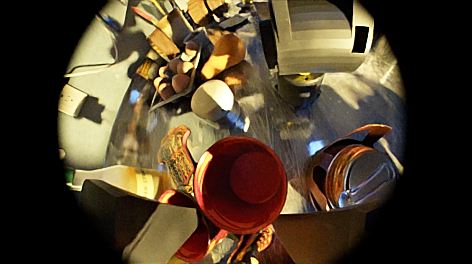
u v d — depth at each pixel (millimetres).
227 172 132
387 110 87
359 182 54
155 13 428
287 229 52
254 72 207
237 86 210
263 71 199
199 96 147
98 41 179
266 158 129
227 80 227
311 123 136
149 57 350
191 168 88
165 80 275
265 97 178
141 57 352
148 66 343
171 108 275
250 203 114
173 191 88
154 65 372
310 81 97
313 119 136
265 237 72
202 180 88
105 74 215
